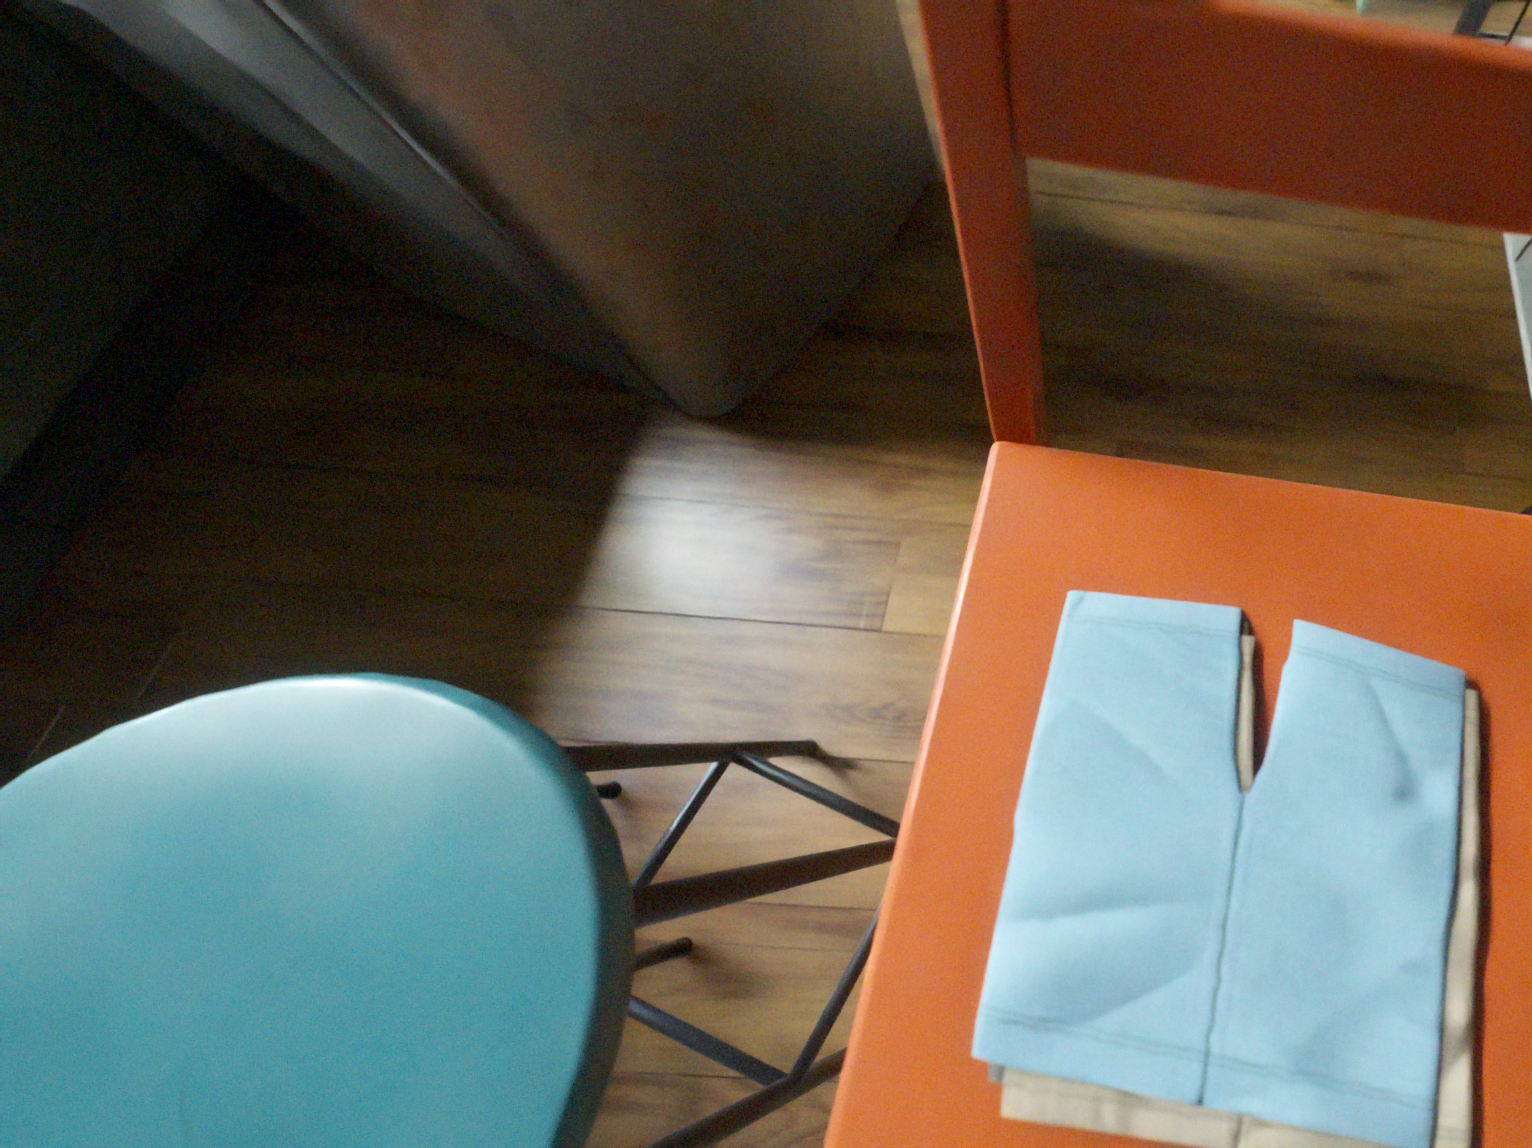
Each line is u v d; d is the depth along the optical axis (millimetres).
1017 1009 250
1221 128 212
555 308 849
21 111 818
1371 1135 245
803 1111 766
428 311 1100
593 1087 251
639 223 775
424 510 981
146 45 657
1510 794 301
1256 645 316
